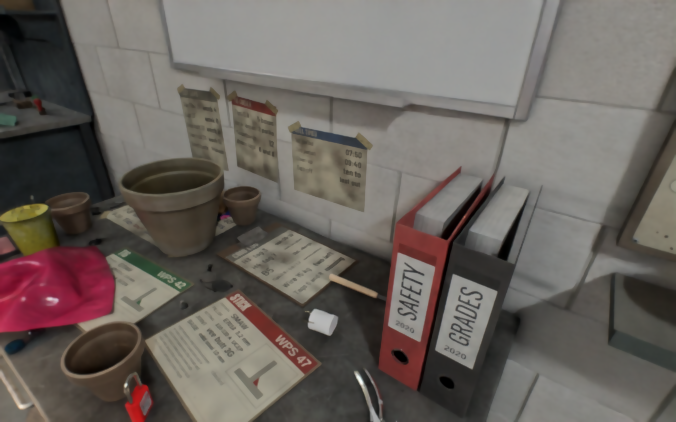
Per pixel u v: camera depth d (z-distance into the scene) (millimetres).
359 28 737
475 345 499
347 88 805
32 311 726
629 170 573
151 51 1232
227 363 655
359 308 789
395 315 572
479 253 440
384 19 699
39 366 646
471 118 686
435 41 659
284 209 1138
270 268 902
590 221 636
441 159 755
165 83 1257
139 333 591
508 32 586
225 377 630
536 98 611
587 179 612
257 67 950
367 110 815
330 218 1029
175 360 659
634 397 710
